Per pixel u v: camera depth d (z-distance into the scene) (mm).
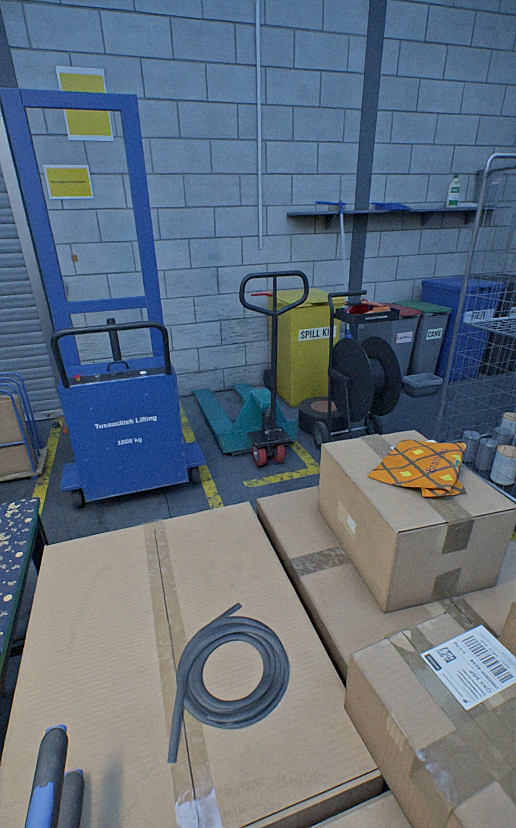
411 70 3260
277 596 742
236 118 3029
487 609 704
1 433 2451
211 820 464
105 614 717
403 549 642
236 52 2870
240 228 3351
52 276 1996
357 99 3225
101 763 517
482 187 1844
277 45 2923
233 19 2788
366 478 759
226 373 3838
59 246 3018
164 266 3293
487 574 724
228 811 471
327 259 3690
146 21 2656
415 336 3703
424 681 480
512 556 811
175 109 2894
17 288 2998
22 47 2532
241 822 462
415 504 685
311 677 608
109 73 2707
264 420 2536
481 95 3508
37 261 3001
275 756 519
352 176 3455
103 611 723
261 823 466
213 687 598
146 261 2097
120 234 3106
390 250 3838
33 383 3300
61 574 804
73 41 2590
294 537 879
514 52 3448
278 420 2776
